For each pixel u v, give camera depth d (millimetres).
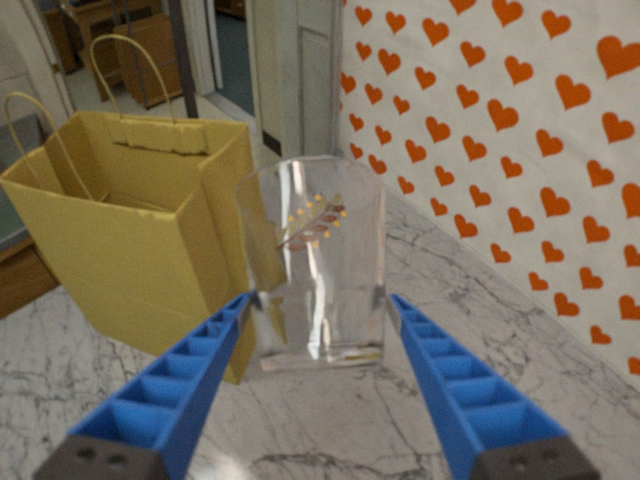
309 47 1255
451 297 592
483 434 88
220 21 4615
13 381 454
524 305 578
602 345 486
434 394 106
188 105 525
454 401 92
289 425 452
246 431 443
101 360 497
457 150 583
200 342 132
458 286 607
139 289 368
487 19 422
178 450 80
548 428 77
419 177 684
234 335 151
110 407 86
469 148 562
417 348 130
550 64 385
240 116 2593
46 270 667
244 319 168
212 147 399
